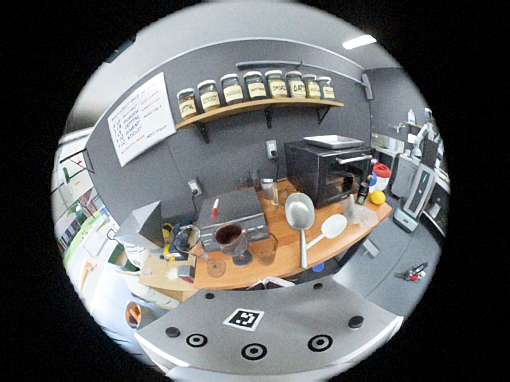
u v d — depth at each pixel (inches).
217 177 29.01
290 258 13.05
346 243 11.88
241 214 18.65
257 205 19.75
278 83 15.08
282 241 15.59
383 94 26.42
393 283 12.95
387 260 22.62
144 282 16.41
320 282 2.08
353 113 22.55
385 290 13.70
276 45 11.86
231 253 10.91
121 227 17.12
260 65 15.62
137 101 13.41
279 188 27.75
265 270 12.48
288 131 25.30
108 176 20.35
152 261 22.50
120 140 16.77
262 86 15.67
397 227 30.01
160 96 15.16
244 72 16.45
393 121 31.81
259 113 22.37
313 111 22.74
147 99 14.30
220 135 23.85
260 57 14.24
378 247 30.21
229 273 12.91
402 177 34.27
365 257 30.66
